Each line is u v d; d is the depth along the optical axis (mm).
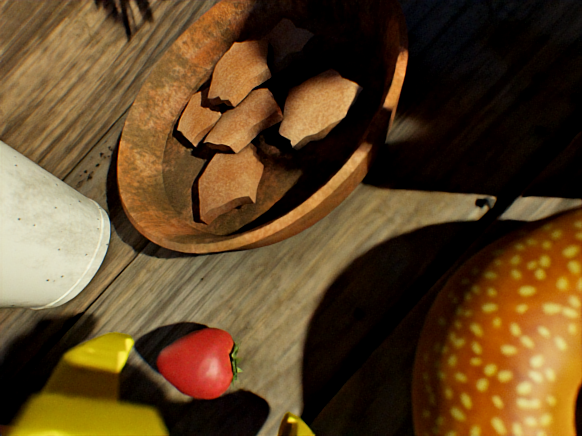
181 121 207
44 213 179
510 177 130
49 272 186
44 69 226
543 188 123
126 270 201
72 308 208
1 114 227
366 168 145
